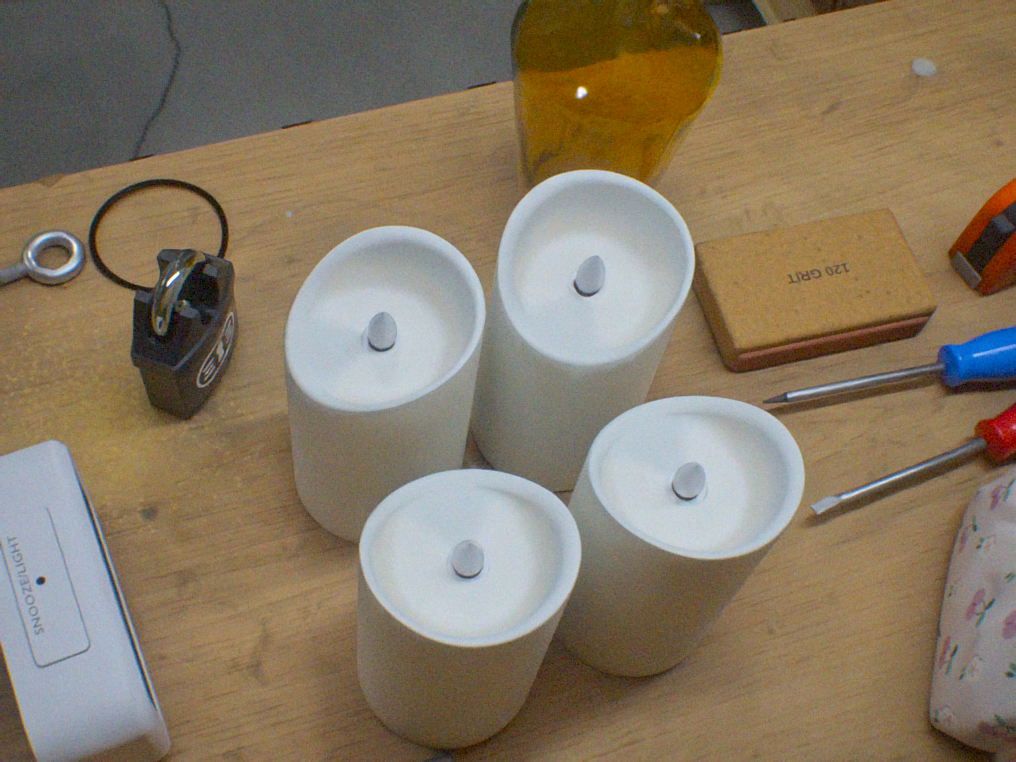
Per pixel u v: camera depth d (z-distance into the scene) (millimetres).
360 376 513
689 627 533
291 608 593
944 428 668
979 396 679
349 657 585
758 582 619
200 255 585
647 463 505
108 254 674
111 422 629
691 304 690
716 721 586
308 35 1904
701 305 690
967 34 802
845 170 742
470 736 554
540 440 586
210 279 586
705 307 680
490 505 491
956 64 789
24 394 632
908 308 670
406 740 570
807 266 677
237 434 632
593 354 524
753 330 655
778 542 630
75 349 646
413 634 441
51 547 518
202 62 1863
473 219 704
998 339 665
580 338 529
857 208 730
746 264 674
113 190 692
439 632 462
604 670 589
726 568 470
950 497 649
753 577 620
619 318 536
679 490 494
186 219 688
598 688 588
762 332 655
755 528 486
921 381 680
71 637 502
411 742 570
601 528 486
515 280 535
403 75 1884
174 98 1828
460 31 1933
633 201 540
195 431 631
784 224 720
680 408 516
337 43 1902
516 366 546
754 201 726
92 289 663
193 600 591
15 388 633
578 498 509
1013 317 704
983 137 763
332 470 547
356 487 553
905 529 639
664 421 515
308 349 516
